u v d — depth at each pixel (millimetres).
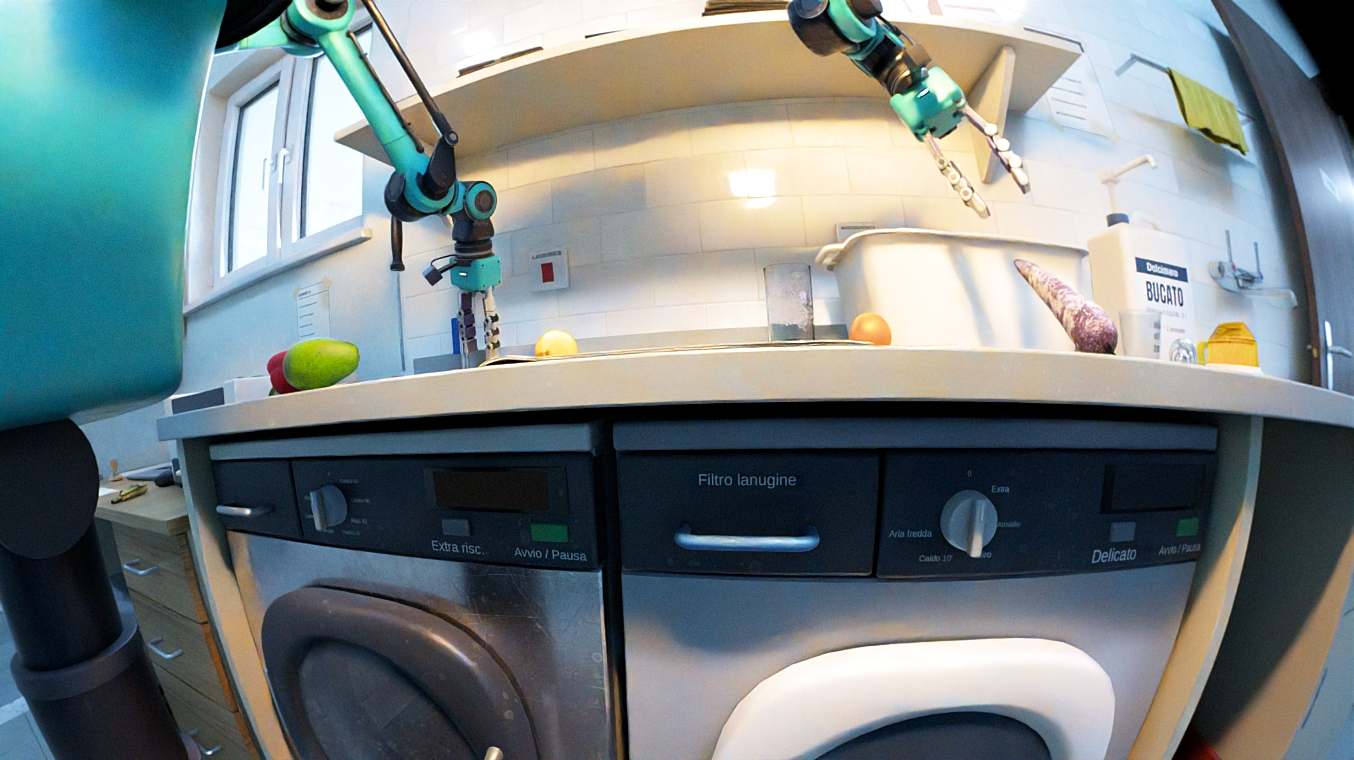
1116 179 434
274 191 1341
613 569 473
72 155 106
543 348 681
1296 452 197
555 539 431
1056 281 335
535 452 439
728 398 302
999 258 465
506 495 442
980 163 655
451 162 619
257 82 1306
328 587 562
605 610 449
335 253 1177
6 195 84
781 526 370
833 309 835
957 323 511
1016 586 315
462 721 468
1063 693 270
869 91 690
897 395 267
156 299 182
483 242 748
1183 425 227
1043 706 277
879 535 349
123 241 150
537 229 990
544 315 1021
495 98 766
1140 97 433
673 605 418
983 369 244
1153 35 325
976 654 307
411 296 1120
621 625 501
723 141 833
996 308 486
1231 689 288
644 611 428
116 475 1164
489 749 462
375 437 486
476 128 876
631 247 936
